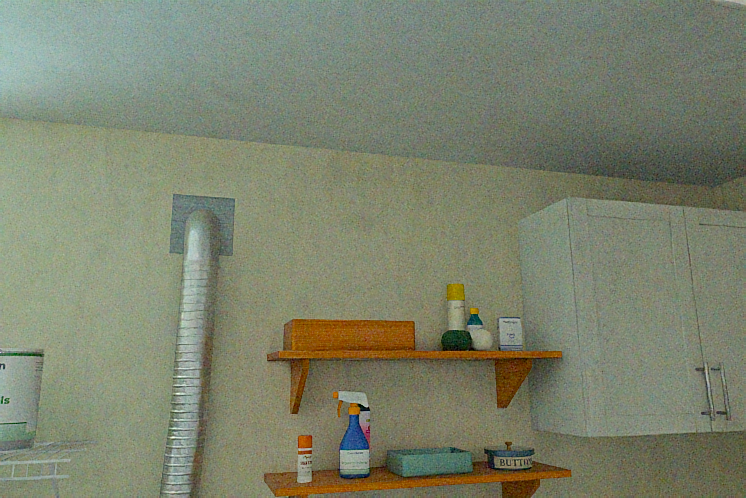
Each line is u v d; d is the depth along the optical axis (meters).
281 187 1.874
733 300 1.905
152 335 1.674
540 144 1.926
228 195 1.820
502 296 2.014
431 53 1.376
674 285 1.851
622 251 1.822
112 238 1.698
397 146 1.929
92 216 1.696
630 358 1.749
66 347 1.606
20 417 1.300
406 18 1.241
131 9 1.200
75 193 1.696
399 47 1.350
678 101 1.633
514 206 2.104
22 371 1.316
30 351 1.337
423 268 1.953
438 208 2.016
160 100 1.593
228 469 1.656
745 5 1.105
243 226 1.813
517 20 1.252
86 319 1.635
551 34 1.305
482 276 2.009
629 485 1.999
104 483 1.563
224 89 1.536
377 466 1.774
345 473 1.571
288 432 1.723
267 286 1.795
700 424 1.760
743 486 2.127
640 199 2.270
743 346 1.877
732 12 1.233
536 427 1.909
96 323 1.640
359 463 1.578
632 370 1.742
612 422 1.677
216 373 1.701
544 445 1.942
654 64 1.437
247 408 1.705
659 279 1.839
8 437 1.278
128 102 1.602
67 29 1.266
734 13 1.237
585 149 1.973
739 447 2.158
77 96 1.565
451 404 1.881
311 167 1.917
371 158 1.985
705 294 1.868
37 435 1.543
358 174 1.959
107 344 1.636
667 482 2.043
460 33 1.297
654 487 2.024
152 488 1.593
